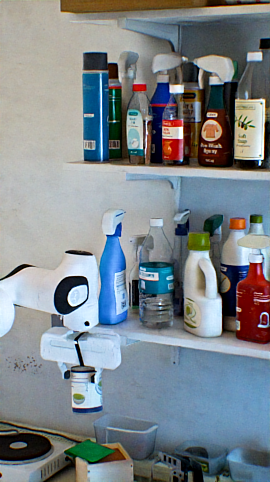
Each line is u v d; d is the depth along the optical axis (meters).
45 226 2.662
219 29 2.322
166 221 2.471
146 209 2.495
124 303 2.315
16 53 2.623
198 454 2.443
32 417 2.785
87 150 2.229
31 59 2.601
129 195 2.514
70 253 2.133
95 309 2.172
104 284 2.275
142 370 2.576
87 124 2.217
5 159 2.695
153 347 2.548
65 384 2.710
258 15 2.027
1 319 1.873
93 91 2.197
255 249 2.103
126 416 2.623
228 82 2.229
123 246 2.547
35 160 2.645
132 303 2.390
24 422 2.803
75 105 2.555
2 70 2.654
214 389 2.476
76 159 2.579
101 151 2.224
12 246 2.729
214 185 2.389
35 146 2.638
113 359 2.172
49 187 2.636
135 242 2.360
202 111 2.299
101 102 2.205
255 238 2.097
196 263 2.181
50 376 2.731
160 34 2.273
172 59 2.192
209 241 2.189
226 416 2.471
